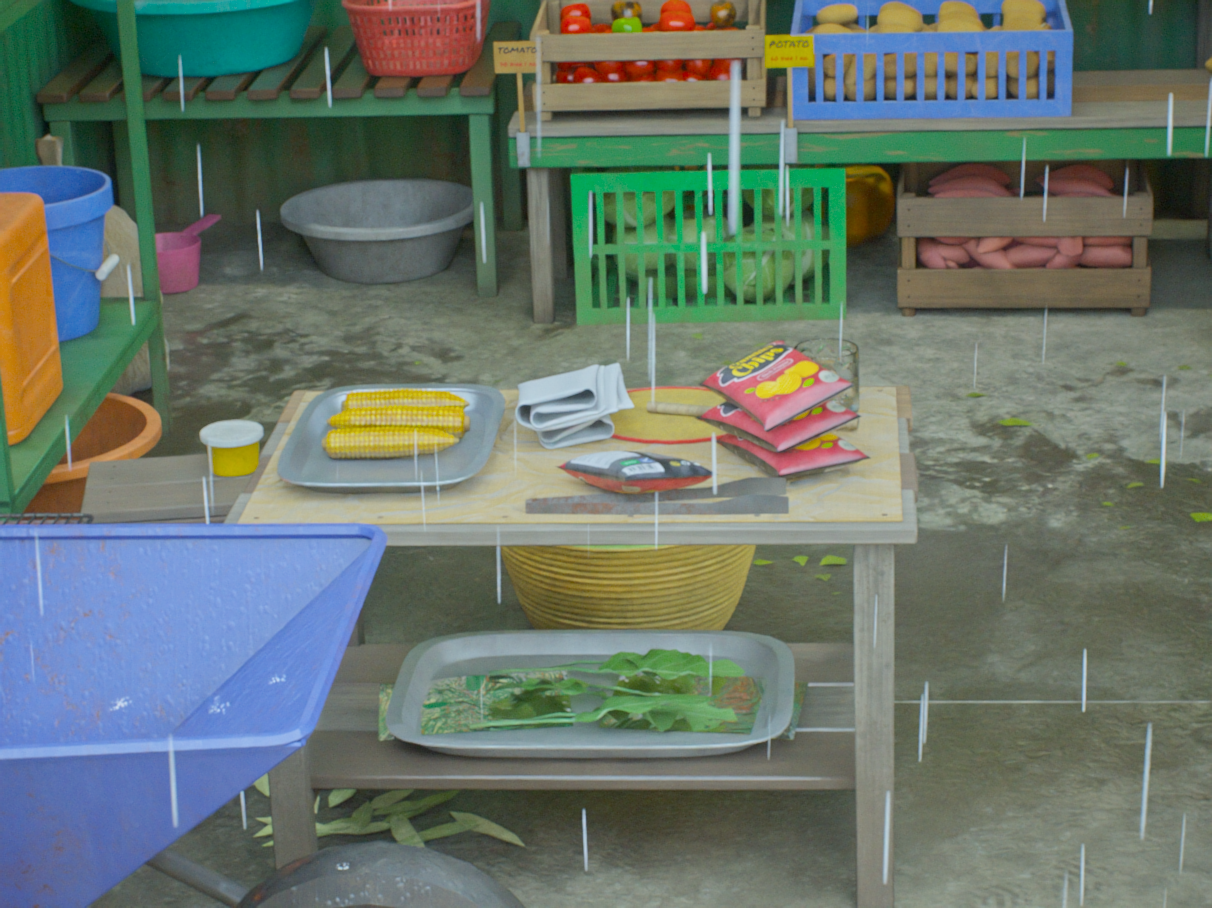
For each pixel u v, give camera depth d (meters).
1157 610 4.305
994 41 5.452
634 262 5.840
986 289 5.638
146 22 5.799
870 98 5.539
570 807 3.775
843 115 5.527
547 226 5.655
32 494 4.304
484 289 5.898
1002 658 4.164
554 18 5.813
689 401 3.711
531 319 5.753
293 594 3.058
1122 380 5.285
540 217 5.650
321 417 3.676
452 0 6.080
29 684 3.096
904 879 3.564
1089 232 5.577
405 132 6.403
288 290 5.997
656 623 4.140
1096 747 3.886
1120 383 5.269
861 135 5.519
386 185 6.268
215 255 6.260
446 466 3.521
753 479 3.392
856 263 6.038
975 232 5.602
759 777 3.481
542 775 3.504
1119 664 4.131
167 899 3.581
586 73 5.571
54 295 4.845
